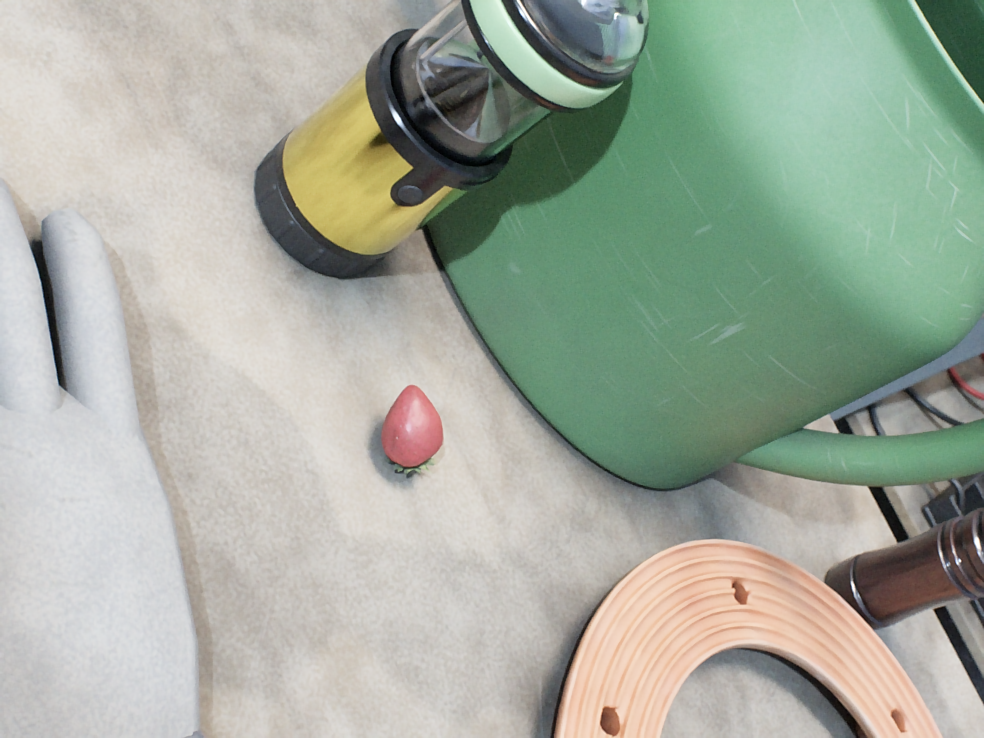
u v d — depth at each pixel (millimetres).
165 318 445
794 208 450
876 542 674
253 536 432
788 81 443
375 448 481
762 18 447
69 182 442
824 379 493
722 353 492
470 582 485
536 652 492
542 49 400
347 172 459
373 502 470
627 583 509
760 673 571
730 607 541
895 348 477
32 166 435
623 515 555
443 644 465
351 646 439
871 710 577
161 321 443
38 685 338
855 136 441
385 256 526
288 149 481
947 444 501
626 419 528
